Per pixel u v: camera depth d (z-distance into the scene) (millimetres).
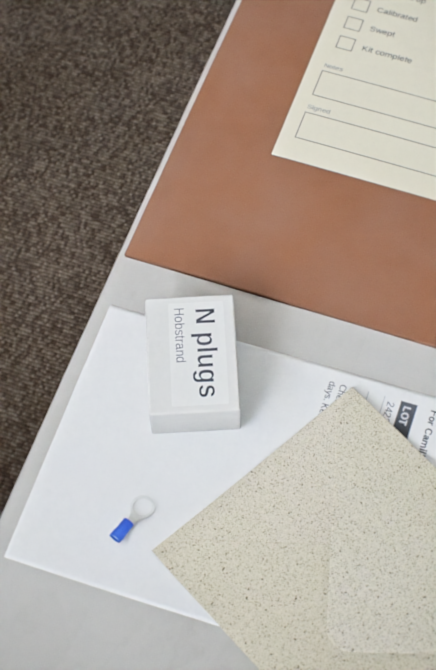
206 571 664
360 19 811
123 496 684
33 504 683
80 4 1784
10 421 1519
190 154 771
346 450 687
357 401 701
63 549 672
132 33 1759
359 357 715
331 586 654
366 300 726
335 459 685
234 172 765
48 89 1722
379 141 771
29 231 1629
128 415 703
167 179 764
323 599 656
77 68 1736
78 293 1589
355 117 779
